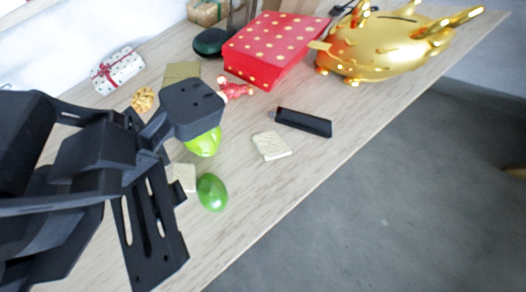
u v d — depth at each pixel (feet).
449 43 0.594
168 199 0.340
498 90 2.291
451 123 2.458
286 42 0.862
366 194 2.278
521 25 1.927
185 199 0.434
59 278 0.705
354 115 0.755
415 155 2.366
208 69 1.306
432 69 0.770
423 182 2.177
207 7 1.585
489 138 2.234
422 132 2.501
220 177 0.774
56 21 1.425
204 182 0.720
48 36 1.467
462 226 1.869
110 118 0.333
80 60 1.768
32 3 0.836
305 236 2.216
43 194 0.772
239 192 0.711
